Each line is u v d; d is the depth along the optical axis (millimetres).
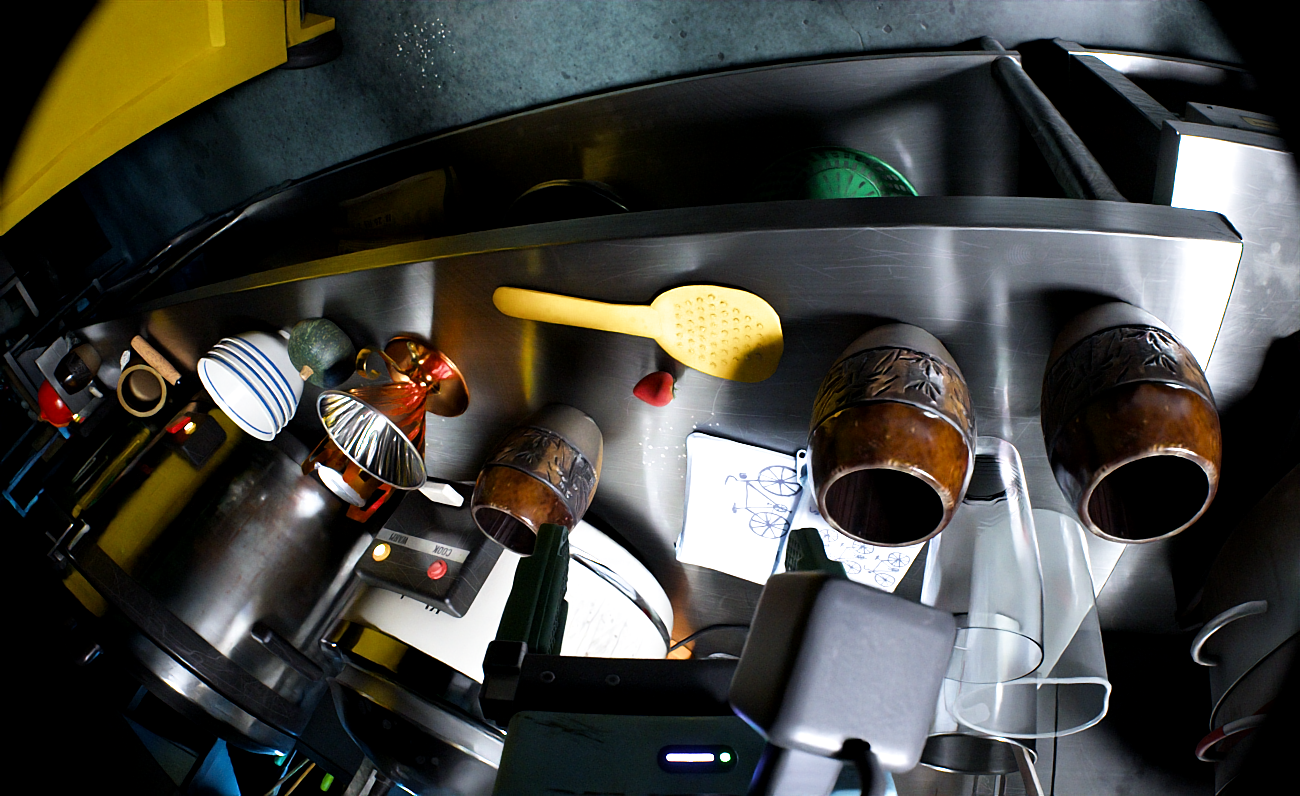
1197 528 513
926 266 286
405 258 432
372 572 473
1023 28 717
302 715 663
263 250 1488
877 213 290
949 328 304
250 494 630
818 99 766
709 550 526
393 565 472
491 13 1012
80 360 929
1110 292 250
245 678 565
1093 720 620
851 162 812
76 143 624
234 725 542
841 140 796
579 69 1048
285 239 1416
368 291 467
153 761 936
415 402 477
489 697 154
